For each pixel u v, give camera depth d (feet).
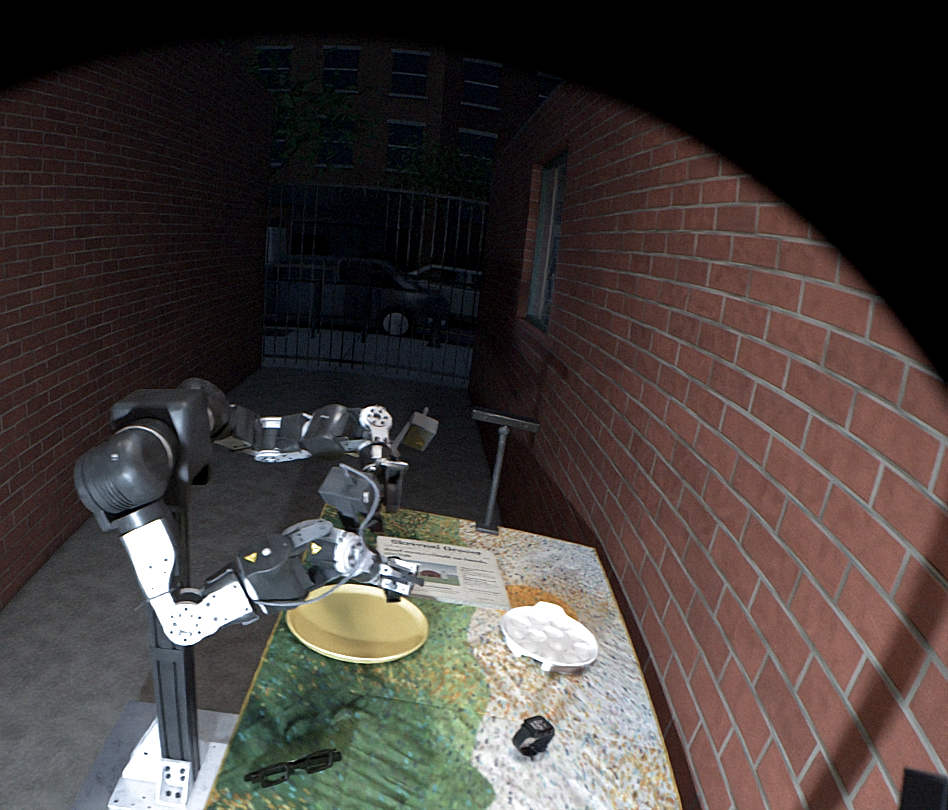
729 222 2.436
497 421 4.880
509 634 4.355
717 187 2.406
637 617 4.816
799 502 2.436
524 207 9.439
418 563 4.977
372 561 3.040
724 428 3.169
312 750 3.537
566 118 5.479
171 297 11.879
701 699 3.622
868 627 1.965
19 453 8.348
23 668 8.076
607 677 4.176
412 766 3.493
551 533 7.893
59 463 9.597
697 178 2.626
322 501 11.881
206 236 12.556
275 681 3.917
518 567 5.151
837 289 1.645
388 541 5.214
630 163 3.762
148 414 2.779
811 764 2.399
